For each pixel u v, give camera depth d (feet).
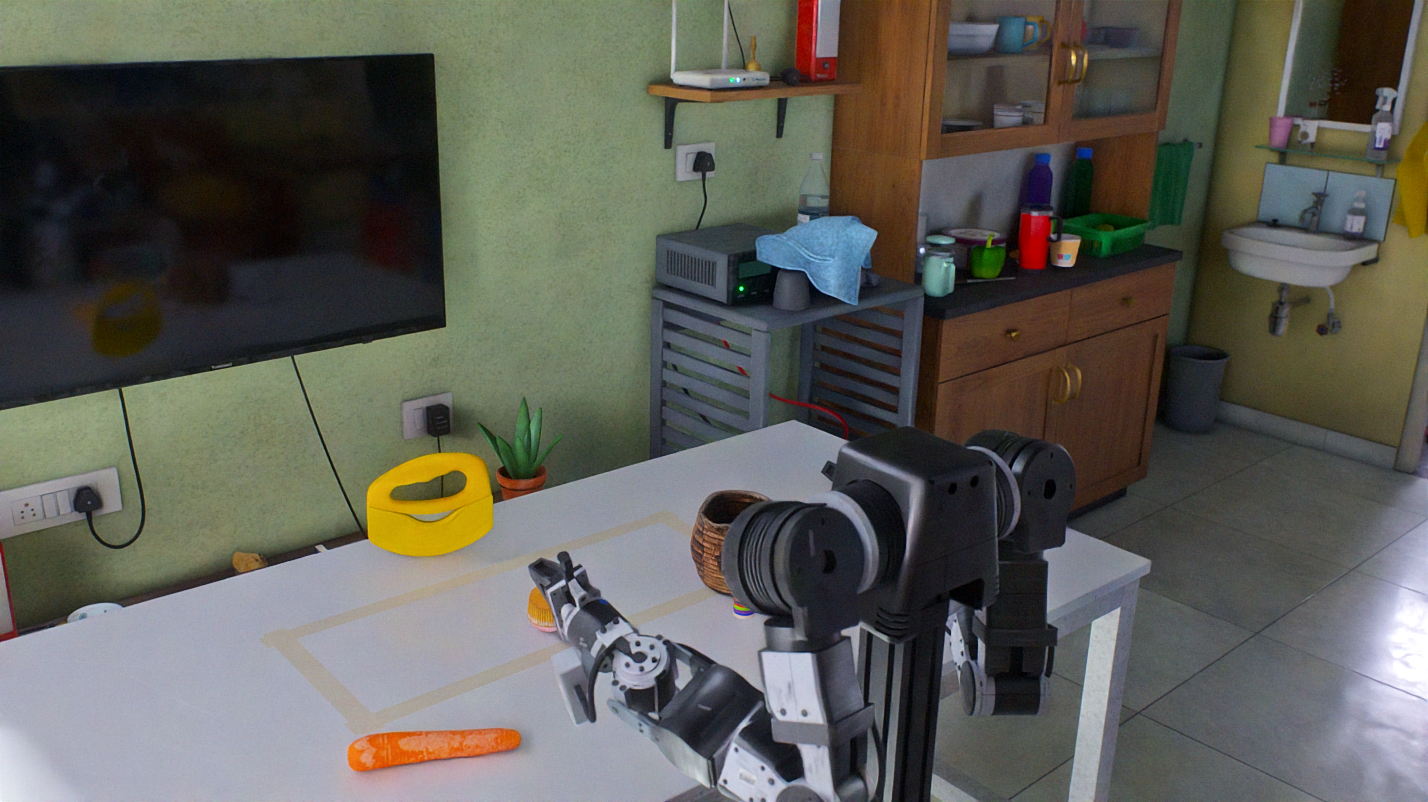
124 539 7.963
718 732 3.883
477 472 6.476
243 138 7.601
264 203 7.786
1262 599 11.926
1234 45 15.548
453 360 9.251
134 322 7.447
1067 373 12.128
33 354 7.122
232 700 5.265
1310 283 14.409
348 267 8.266
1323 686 10.493
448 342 9.184
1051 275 11.991
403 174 8.361
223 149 7.538
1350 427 15.419
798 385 11.605
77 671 5.447
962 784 7.904
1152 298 13.088
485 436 9.211
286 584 6.238
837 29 10.247
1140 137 13.215
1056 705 10.127
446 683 5.427
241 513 8.445
